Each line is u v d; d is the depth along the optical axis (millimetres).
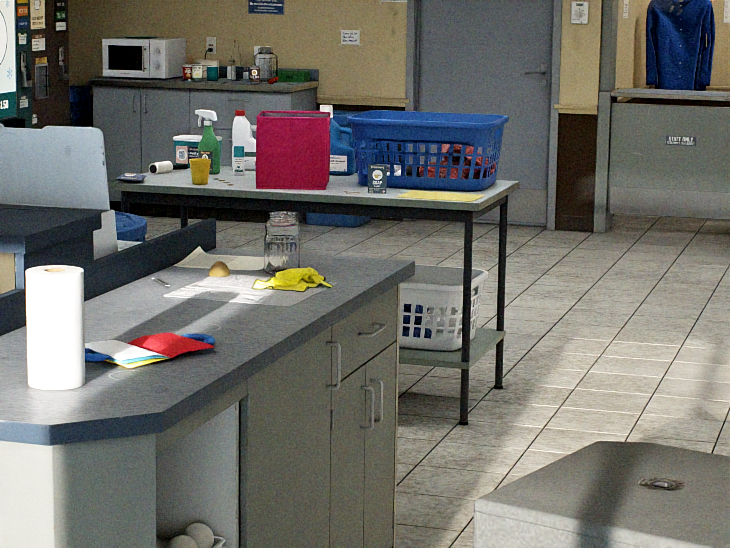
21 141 4617
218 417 3787
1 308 3869
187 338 3778
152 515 3337
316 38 11756
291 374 4056
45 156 4611
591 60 11238
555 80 11316
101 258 4379
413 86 11614
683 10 12498
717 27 13214
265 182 6754
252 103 11408
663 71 12600
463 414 6642
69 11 12255
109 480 3271
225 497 3815
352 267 4789
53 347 3379
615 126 11294
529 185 11576
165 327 3984
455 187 6763
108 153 11771
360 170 6860
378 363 4751
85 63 12286
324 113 6968
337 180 7043
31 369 3407
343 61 11728
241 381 3641
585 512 3383
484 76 11541
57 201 4646
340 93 11772
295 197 6657
